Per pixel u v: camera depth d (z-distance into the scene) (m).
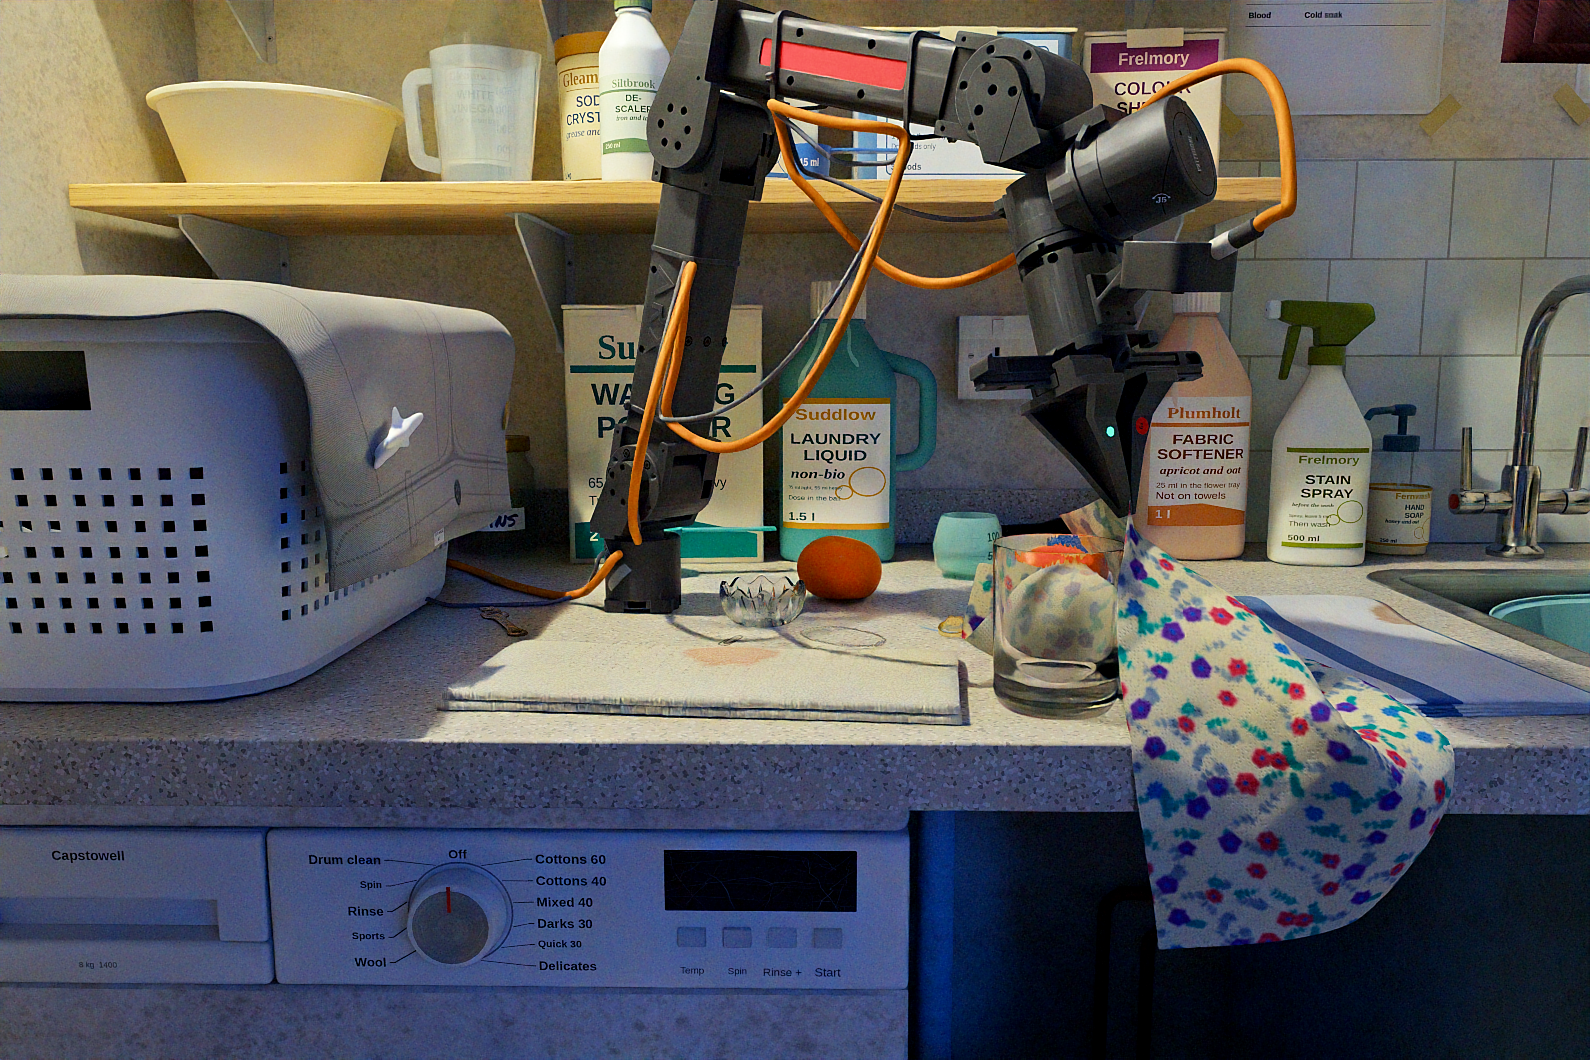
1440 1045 0.871
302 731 0.655
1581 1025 0.709
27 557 0.682
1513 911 0.779
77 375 0.710
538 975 0.727
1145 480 1.201
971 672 0.776
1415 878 0.908
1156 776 0.632
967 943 1.393
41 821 0.721
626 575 0.952
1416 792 0.607
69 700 0.704
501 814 0.713
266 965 0.731
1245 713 0.624
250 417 0.678
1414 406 1.217
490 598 1.020
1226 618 0.648
